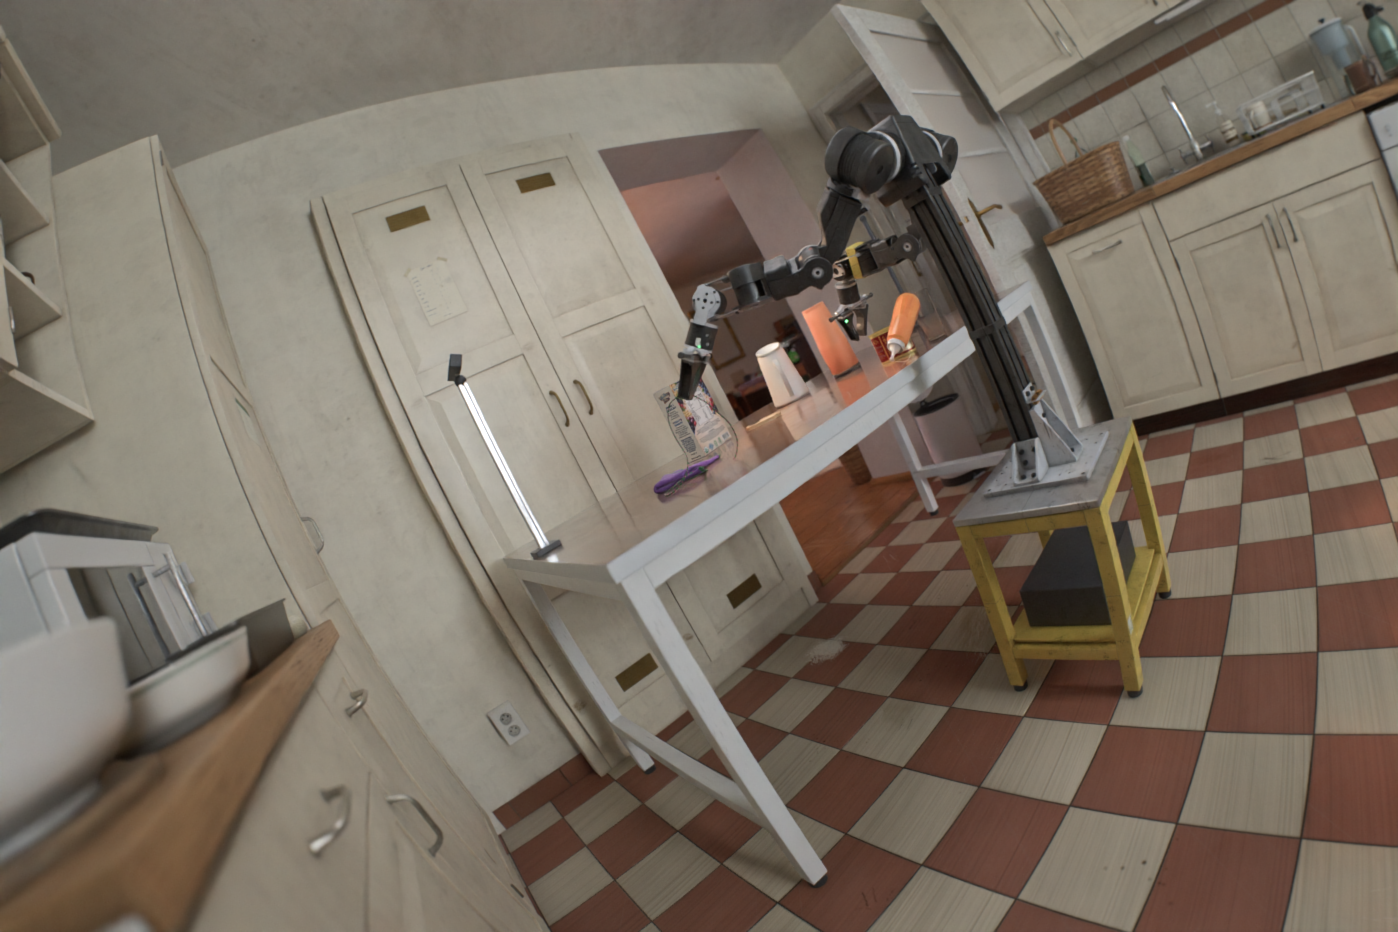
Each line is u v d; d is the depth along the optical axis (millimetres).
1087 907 525
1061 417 1793
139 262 766
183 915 114
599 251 1928
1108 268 1632
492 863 923
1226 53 1243
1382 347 925
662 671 1745
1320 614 650
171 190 875
